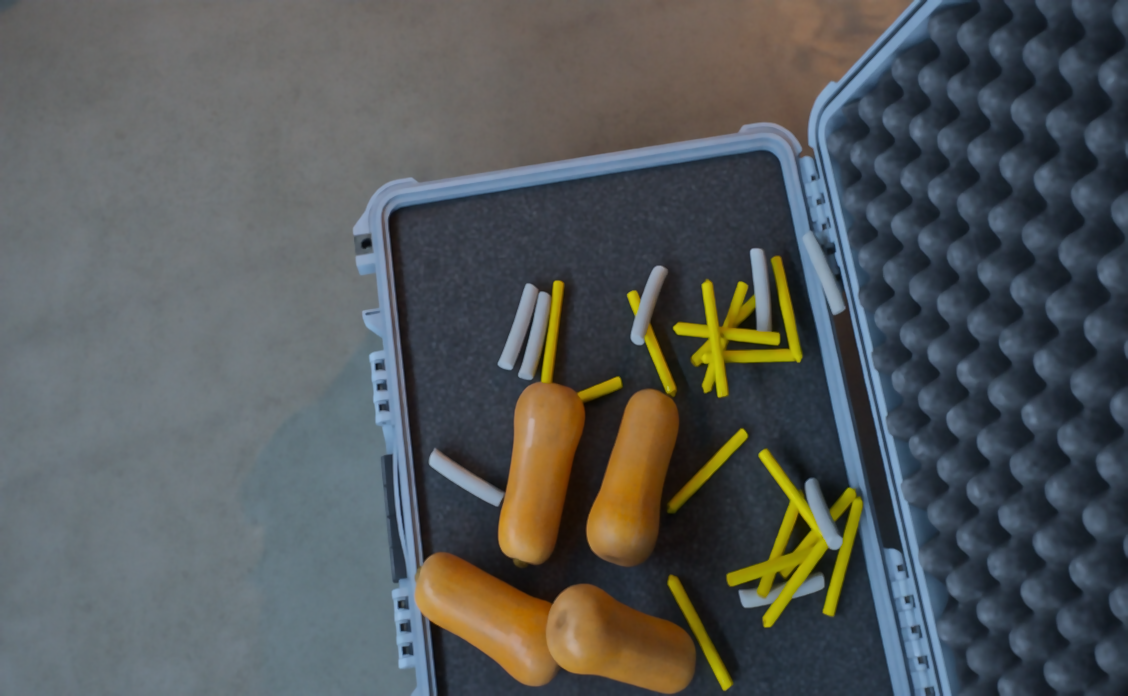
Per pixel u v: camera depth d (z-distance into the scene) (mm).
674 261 1047
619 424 1002
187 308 1190
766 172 1075
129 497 1132
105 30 1283
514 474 943
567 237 1052
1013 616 860
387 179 1236
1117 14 747
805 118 1265
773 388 1014
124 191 1227
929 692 932
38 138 1243
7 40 1277
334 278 1202
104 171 1233
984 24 872
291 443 1150
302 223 1219
